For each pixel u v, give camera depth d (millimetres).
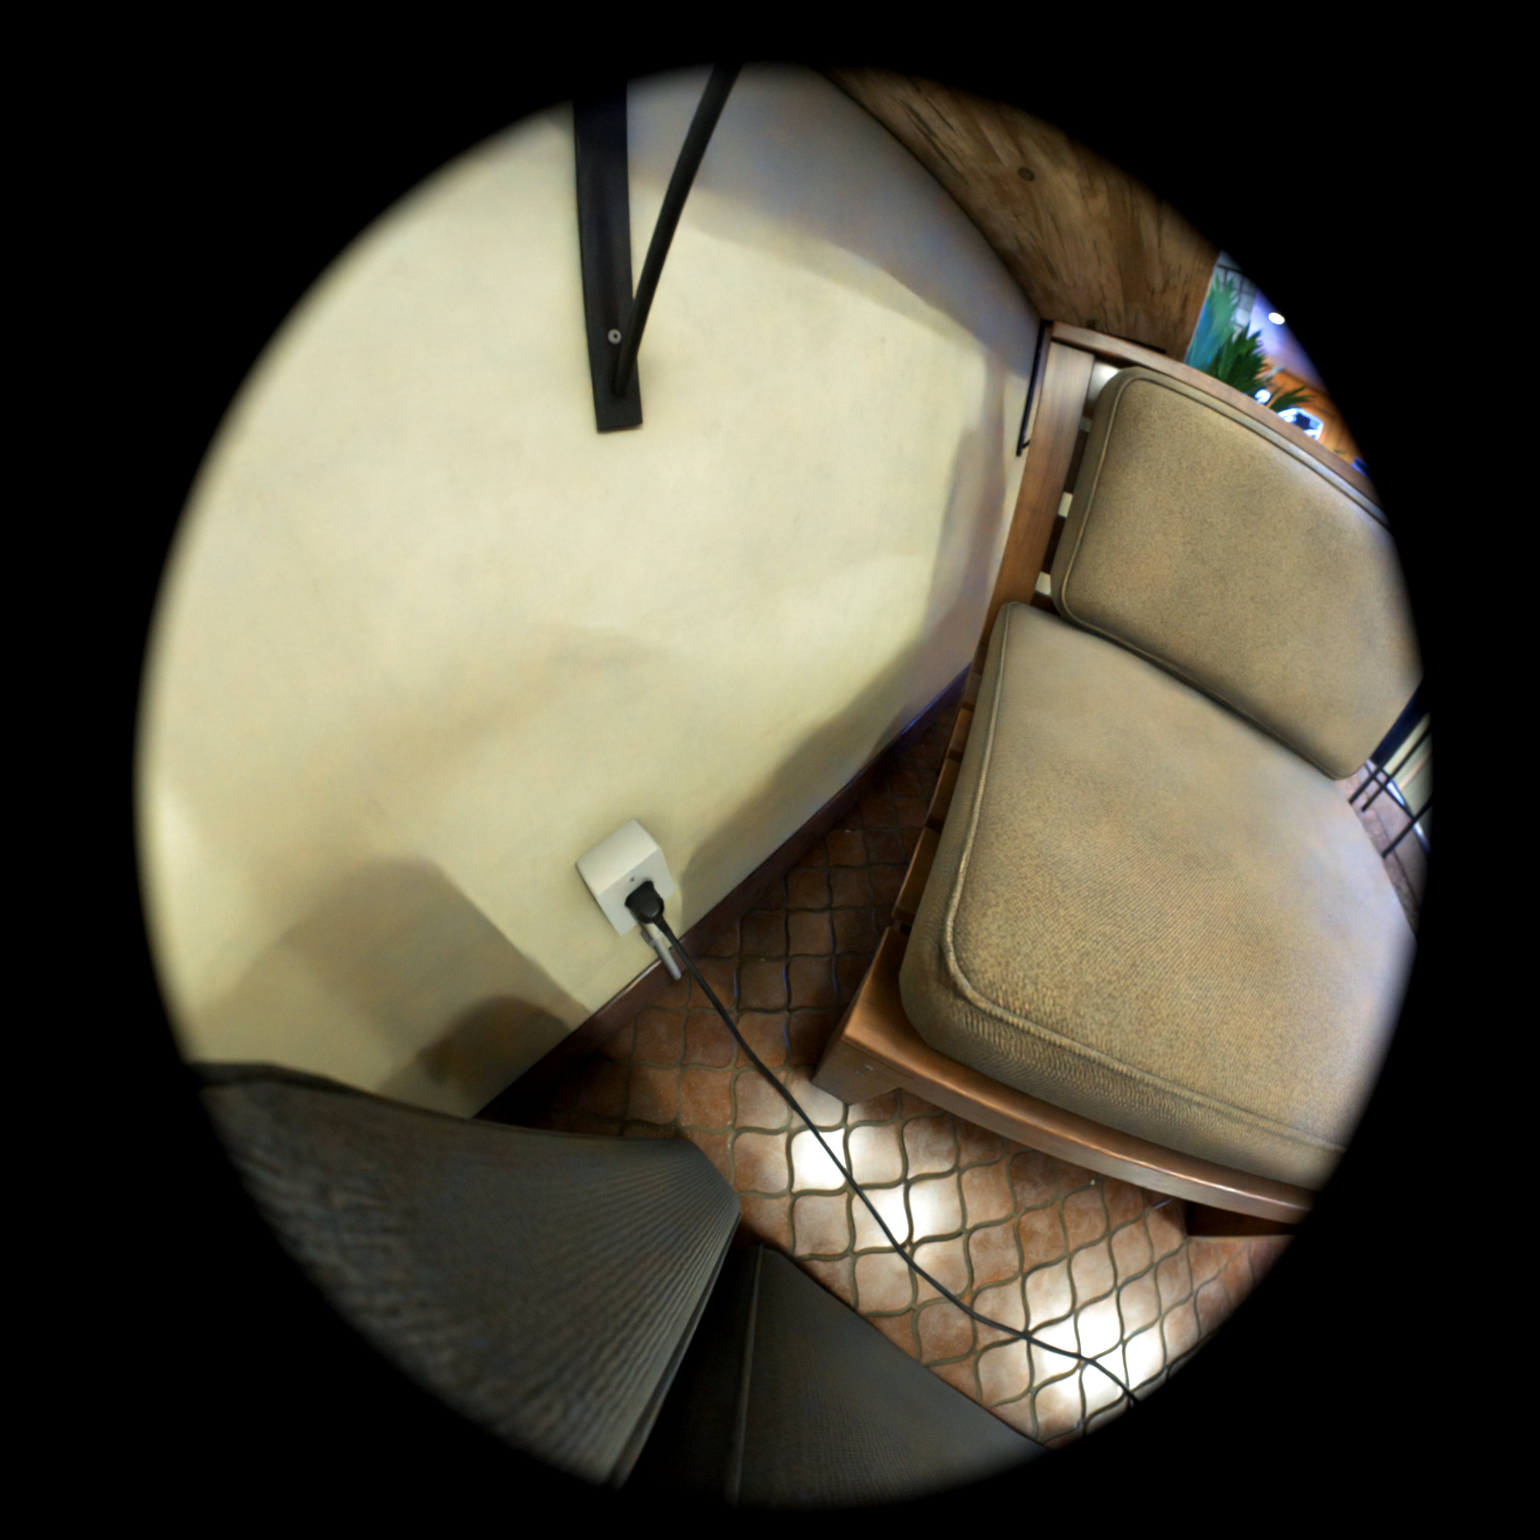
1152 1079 142
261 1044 126
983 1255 327
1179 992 156
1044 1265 301
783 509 320
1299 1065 105
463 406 121
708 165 106
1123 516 336
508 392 133
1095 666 391
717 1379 89
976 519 648
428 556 147
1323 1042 103
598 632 254
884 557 479
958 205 211
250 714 97
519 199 72
